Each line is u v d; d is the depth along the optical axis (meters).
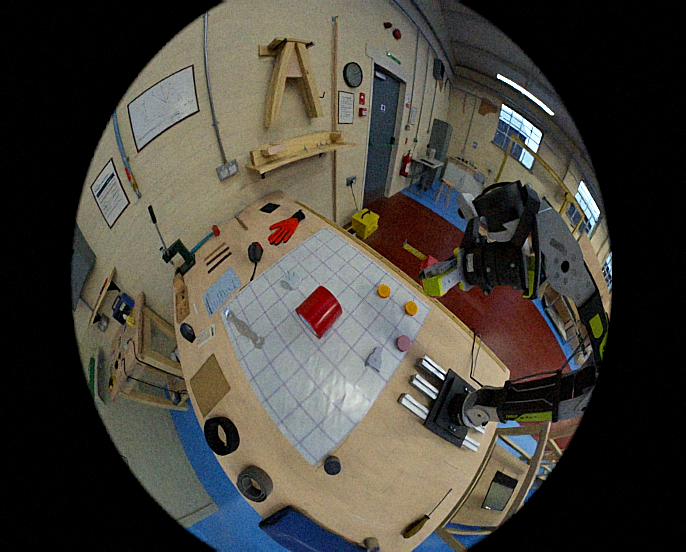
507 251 0.104
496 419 0.132
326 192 1.543
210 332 0.437
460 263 0.179
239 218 0.831
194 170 0.515
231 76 0.296
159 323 0.568
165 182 0.383
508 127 1.347
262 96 0.533
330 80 0.714
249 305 0.515
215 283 0.563
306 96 0.676
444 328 0.476
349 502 0.173
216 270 0.607
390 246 1.946
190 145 0.404
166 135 0.235
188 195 0.562
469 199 0.152
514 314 1.320
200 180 0.584
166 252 0.455
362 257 0.656
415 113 1.695
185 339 0.400
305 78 0.537
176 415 0.598
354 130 1.256
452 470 0.184
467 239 0.171
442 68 0.985
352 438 0.299
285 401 0.349
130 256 0.304
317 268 0.617
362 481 0.218
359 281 0.586
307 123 0.901
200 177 0.574
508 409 0.107
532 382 0.089
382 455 0.264
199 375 0.334
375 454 0.268
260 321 0.483
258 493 0.147
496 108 1.242
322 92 0.768
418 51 0.697
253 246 0.585
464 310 1.421
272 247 0.688
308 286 0.569
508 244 0.103
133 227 0.279
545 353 0.797
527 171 1.528
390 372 0.404
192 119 0.313
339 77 0.727
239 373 0.377
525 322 1.212
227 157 0.648
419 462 0.233
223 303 0.512
